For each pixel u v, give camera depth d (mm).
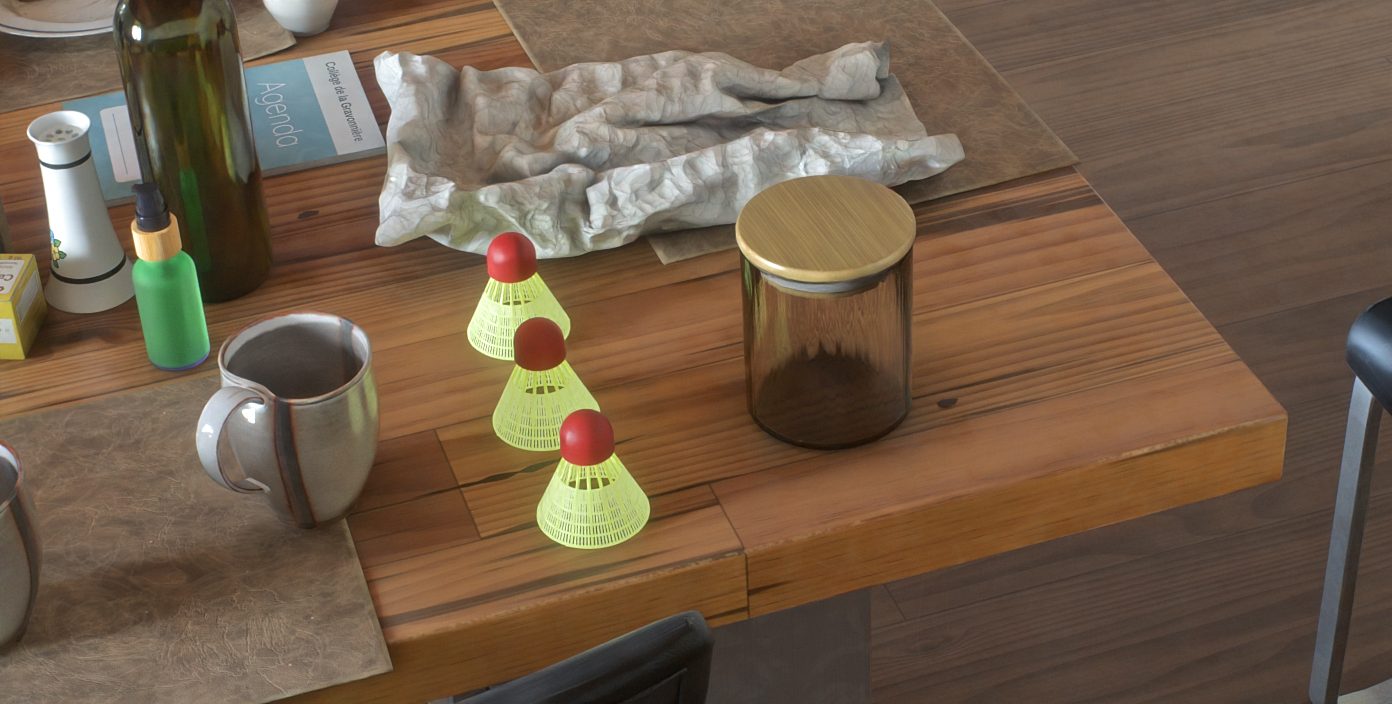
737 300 1711
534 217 1718
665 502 1551
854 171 1743
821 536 1526
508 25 2015
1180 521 2692
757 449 1587
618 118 1779
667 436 1601
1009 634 2570
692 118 1799
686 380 1645
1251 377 1620
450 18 2028
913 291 1710
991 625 2582
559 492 1523
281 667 1452
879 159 1741
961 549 1566
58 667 1461
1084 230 1756
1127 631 2566
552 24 2010
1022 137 1849
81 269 1727
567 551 1520
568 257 1760
